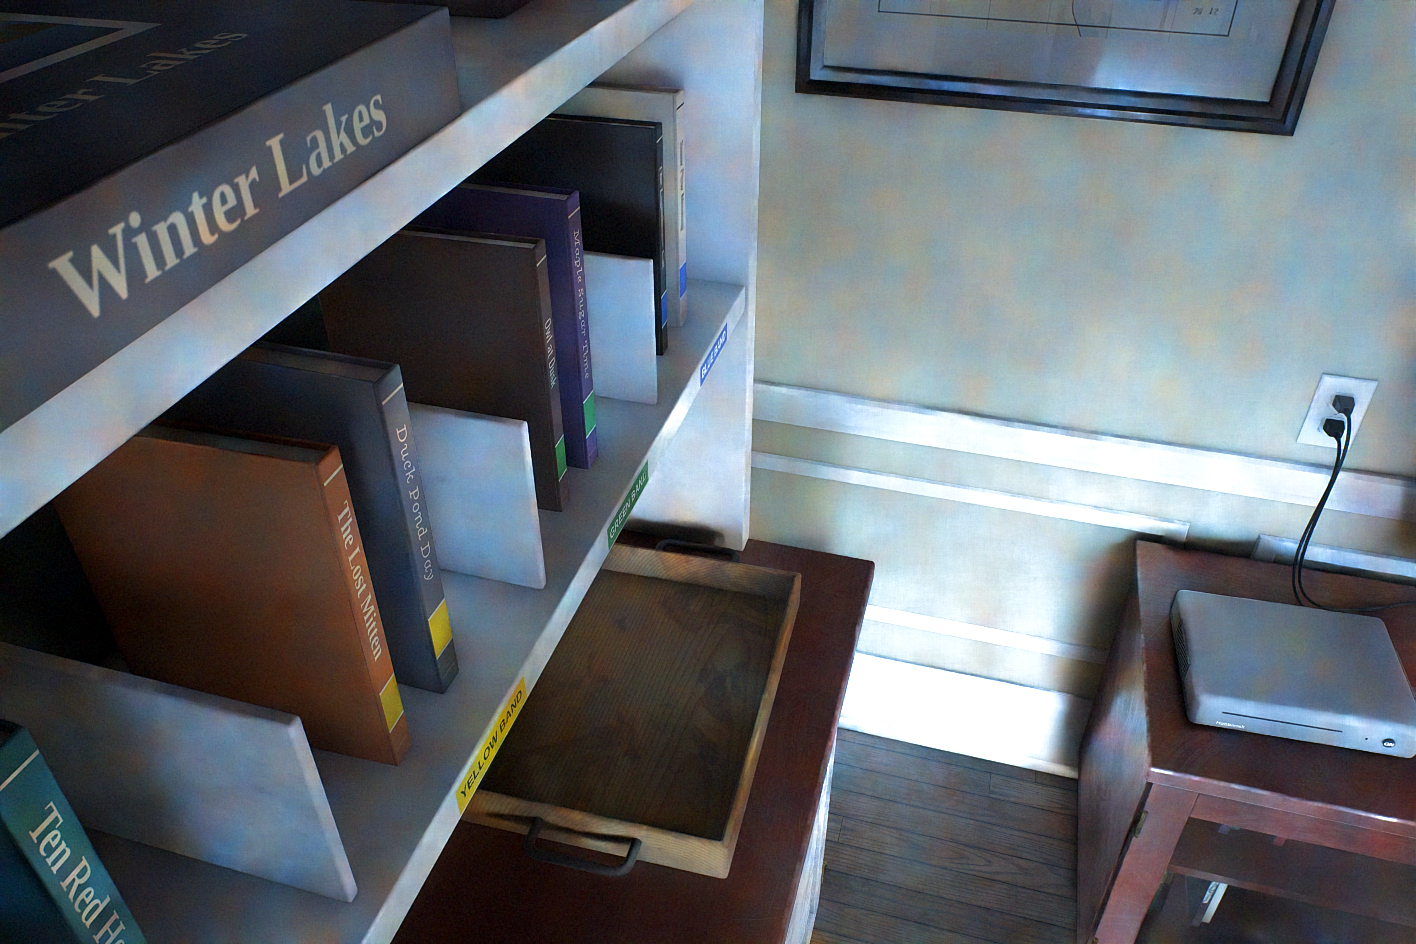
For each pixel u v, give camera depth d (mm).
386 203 420
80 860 367
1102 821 1614
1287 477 1549
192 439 489
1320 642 1404
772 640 1143
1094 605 1794
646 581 1219
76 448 292
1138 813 1390
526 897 905
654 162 850
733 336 1107
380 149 409
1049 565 1774
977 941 1737
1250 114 1291
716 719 1054
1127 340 1515
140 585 549
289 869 515
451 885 914
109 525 527
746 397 1146
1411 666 1447
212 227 326
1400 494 1515
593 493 789
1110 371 1549
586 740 1033
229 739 462
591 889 911
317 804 474
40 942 386
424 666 618
